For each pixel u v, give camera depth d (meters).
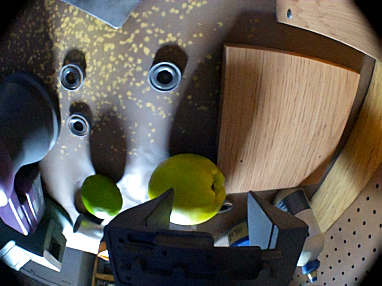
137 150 0.245
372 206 0.171
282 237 0.095
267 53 0.159
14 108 0.141
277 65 0.166
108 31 0.157
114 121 0.219
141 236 0.099
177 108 0.213
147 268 0.085
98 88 0.193
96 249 0.447
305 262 0.209
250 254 0.080
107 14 0.136
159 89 0.192
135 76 0.189
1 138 0.123
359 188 0.209
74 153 0.244
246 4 0.146
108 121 0.218
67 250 1.997
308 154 0.237
